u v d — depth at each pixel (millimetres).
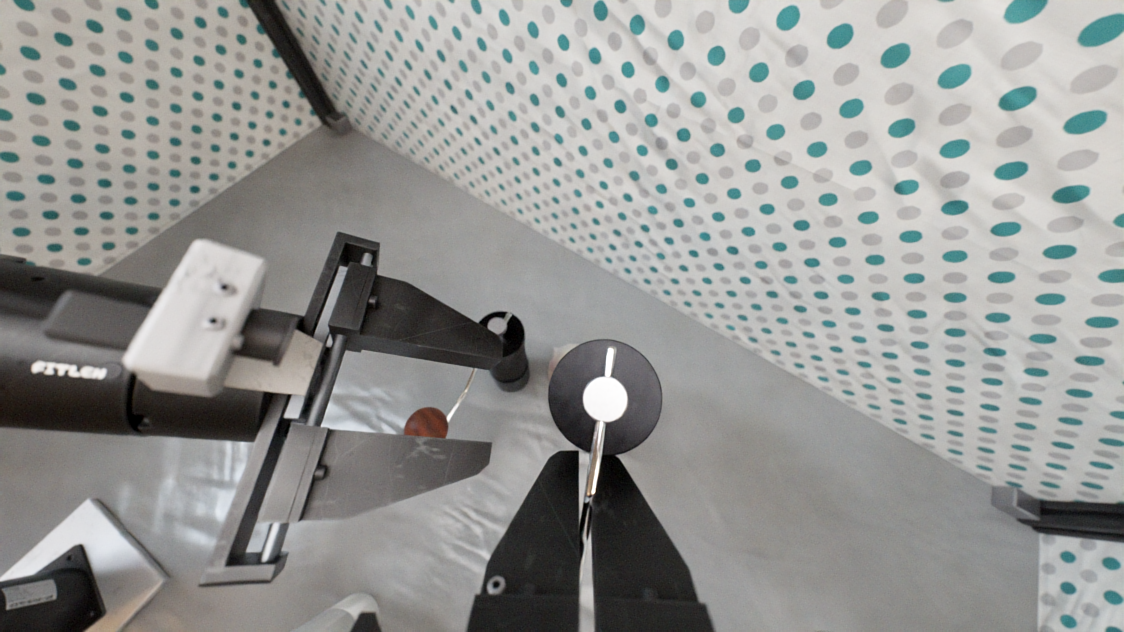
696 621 105
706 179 366
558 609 108
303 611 389
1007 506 451
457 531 428
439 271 583
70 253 516
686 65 296
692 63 292
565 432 162
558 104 398
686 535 436
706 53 282
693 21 270
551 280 585
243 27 549
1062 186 228
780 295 430
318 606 392
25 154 440
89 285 127
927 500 466
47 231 487
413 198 647
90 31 434
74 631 364
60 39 420
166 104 521
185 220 605
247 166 649
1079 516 414
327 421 475
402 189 656
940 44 212
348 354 516
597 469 150
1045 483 424
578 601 110
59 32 417
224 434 136
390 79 532
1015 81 207
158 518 420
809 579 422
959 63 213
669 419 496
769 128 297
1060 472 400
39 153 449
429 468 161
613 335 548
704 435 489
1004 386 357
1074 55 189
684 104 321
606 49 322
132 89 486
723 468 472
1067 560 420
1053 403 343
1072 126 208
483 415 487
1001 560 440
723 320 529
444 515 434
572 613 107
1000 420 391
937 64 218
